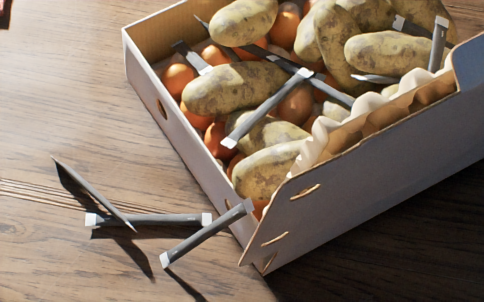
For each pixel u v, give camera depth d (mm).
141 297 1098
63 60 1235
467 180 1169
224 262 1118
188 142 1130
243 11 1137
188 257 1120
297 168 934
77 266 1114
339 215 1032
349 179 908
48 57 1237
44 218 1139
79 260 1117
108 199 1150
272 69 1134
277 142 1082
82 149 1180
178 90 1167
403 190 1096
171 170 1169
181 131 1135
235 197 1076
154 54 1220
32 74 1225
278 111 1168
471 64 843
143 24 1175
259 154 1051
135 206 1147
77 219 1139
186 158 1159
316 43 1135
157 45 1211
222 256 1121
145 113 1203
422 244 1131
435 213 1149
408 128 853
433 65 1059
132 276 1109
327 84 1160
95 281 1106
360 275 1114
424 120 857
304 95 1152
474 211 1150
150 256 1120
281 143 1055
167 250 1123
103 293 1100
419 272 1116
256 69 1127
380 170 943
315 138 865
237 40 1124
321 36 1107
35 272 1110
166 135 1186
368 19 1131
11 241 1126
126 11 1269
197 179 1158
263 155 1048
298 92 1151
